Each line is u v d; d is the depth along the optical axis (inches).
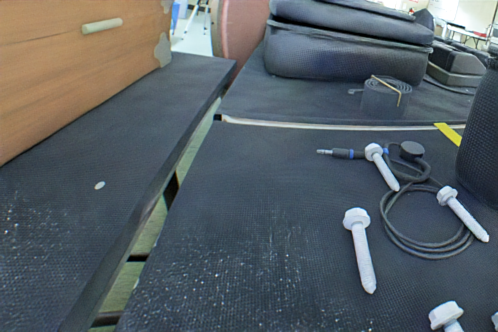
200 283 2.33
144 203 3.07
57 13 2.65
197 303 2.03
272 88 11.19
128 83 5.65
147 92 6.12
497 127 6.84
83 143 3.04
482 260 5.04
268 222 4.27
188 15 112.24
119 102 4.89
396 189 6.83
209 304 2.12
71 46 3.13
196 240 2.98
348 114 11.45
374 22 14.74
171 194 8.08
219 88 9.43
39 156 2.13
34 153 2.09
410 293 3.77
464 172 7.61
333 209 5.50
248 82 10.67
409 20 18.75
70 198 2.03
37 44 2.25
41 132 2.32
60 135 2.77
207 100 7.77
